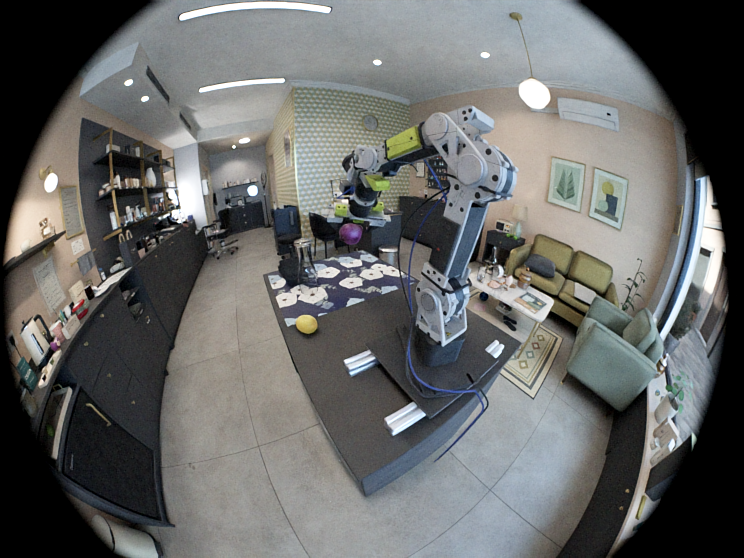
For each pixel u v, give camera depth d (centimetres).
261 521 48.4
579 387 95.3
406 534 47.8
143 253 121.2
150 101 68.3
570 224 163.1
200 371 127.0
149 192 163.3
